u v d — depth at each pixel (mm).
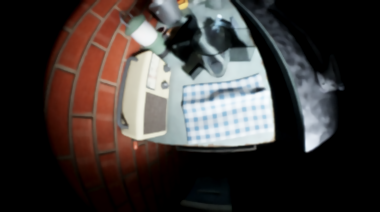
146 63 226
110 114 228
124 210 147
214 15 338
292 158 690
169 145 515
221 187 485
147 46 300
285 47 219
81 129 135
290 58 211
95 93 187
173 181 479
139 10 314
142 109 214
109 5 161
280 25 227
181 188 545
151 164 355
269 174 763
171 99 335
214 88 289
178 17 383
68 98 109
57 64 70
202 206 330
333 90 115
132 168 258
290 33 210
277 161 765
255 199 656
